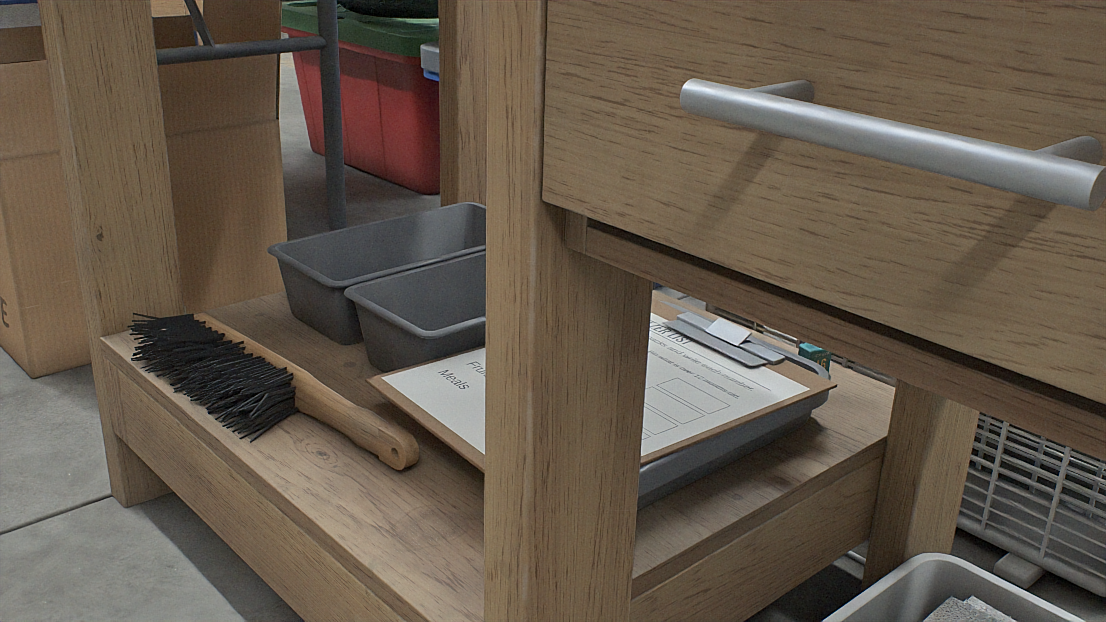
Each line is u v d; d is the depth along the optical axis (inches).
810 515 34.41
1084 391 13.05
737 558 32.11
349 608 30.29
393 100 85.19
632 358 23.31
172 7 142.41
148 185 41.08
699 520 31.32
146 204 41.26
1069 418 14.01
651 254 19.05
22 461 47.92
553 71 18.78
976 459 42.84
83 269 41.11
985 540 43.49
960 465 37.58
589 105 18.31
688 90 14.37
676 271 18.69
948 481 37.30
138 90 39.71
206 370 36.05
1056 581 42.10
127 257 41.40
